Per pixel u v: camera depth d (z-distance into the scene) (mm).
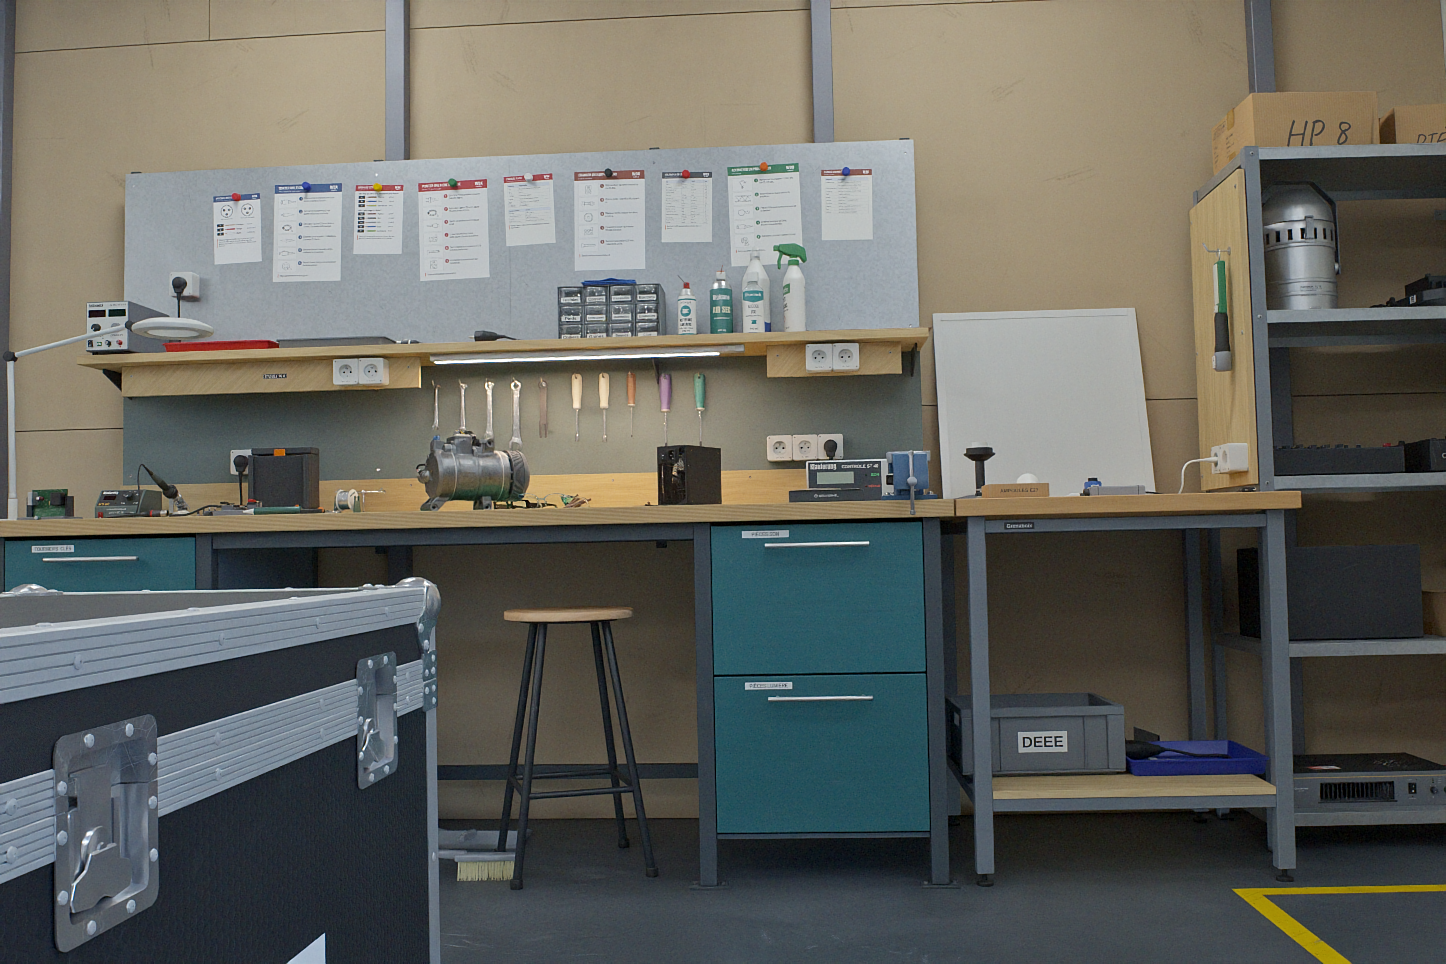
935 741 2991
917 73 3865
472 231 3833
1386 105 3774
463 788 3848
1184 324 3781
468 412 3807
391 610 1132
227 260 3876
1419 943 2453
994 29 3857
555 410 3791
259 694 856
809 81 3885
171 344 3633
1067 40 3842
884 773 2995
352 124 3967
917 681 3000
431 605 1237
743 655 3028
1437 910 2664
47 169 4024
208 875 774
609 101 3920
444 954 2548
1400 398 3731
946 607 3646
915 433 3723
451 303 3826
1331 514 3728
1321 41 3795
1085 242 3810
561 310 3652
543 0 3949
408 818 1168
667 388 3724
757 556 3037
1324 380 3747
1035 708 3147
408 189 3851
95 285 3995
